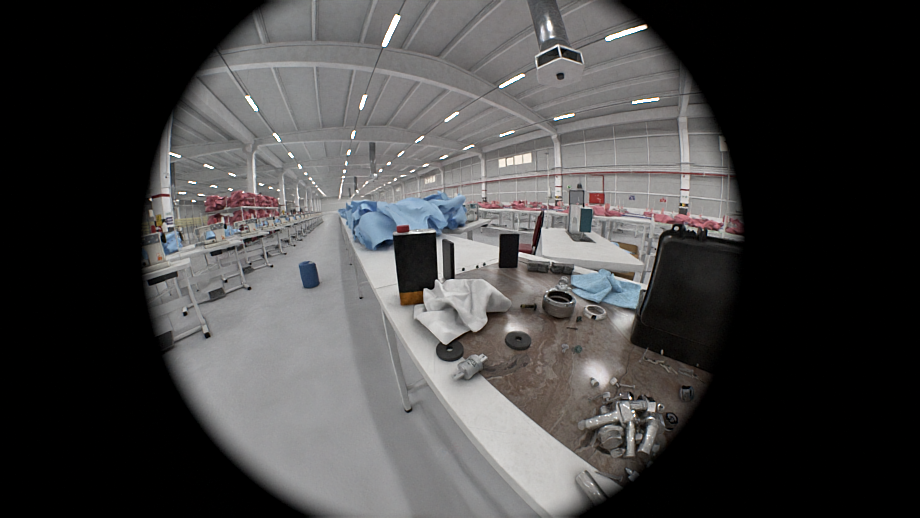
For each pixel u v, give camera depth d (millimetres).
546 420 165
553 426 155
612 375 199
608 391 176
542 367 254
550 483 92
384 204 1183
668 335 184
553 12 1874
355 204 1399
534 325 367
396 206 1218
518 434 156
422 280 475
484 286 400
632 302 361
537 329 352
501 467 121
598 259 756
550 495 80
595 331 309
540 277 616
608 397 161
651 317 191
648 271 2117
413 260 459
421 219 1261
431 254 465
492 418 183
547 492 84
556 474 99
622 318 325
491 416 186
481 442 153
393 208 1176
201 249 1481
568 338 308
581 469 95
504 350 306
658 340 199
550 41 2163
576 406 172
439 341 345
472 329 351
